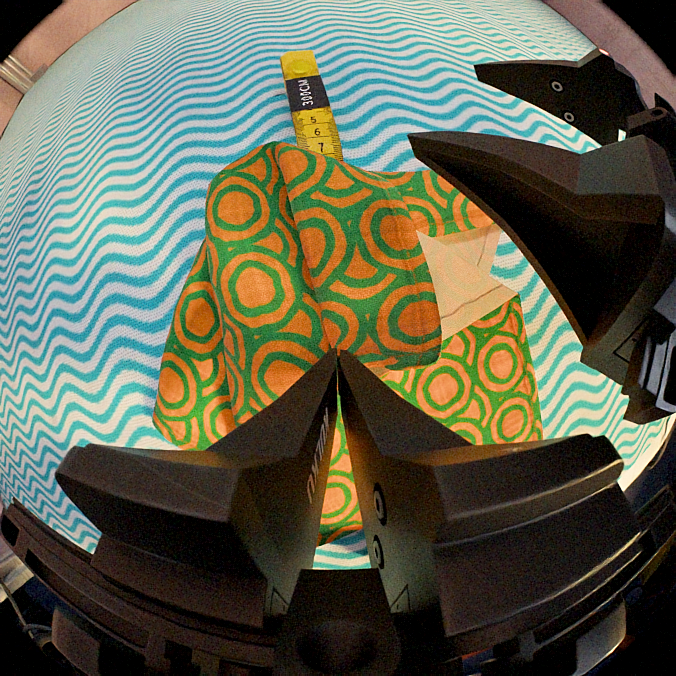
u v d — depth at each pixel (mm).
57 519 148
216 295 121
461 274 123
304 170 107
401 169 147
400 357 89
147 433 148
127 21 142
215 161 146
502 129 147
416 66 147
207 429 142
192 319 132
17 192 144
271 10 145
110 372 147
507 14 146
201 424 140
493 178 70
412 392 145
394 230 110
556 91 68
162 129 146
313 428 58
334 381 83
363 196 110
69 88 143
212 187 117
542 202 61
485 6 145
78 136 145
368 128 147
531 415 147
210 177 147
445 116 147
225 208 115
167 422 135
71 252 146
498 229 144
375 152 147
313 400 65
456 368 147
